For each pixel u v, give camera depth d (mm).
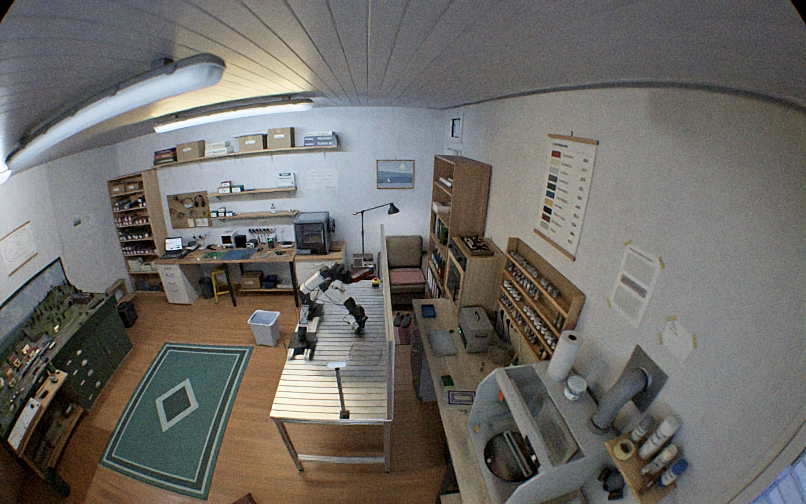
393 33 734
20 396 755
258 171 3726
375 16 593
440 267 3170
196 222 3872
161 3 280
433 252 3495
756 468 229
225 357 2973
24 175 1267
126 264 3615
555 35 571
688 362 659
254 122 3427
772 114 251
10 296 1132
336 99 2607
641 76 652
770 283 356
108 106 565
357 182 3974
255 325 3102
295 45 796
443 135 3813
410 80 1579
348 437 2259
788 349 257
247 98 1922
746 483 239
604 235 1145
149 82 572
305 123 3540
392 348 1373
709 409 520
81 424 1527
